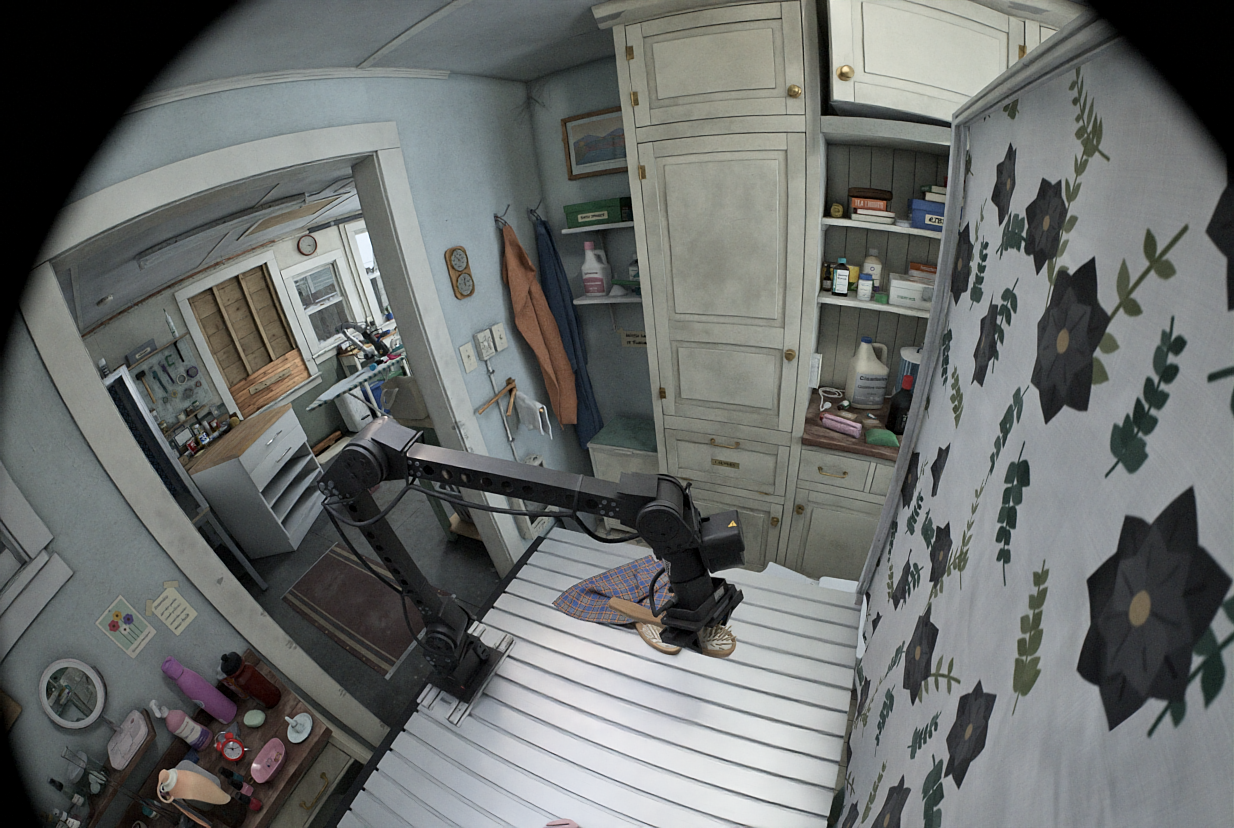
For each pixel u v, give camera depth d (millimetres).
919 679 446
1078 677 162
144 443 1850
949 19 450
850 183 1220
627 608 679
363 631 2137
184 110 363
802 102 800
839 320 1614
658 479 550
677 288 1336
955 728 316
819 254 1248
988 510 335
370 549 2676
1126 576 142
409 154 1020
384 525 605
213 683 850
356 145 831
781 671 856
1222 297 72
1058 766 155
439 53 793
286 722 850
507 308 1722
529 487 546
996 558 308
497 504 1966
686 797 688
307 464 3063
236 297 2692
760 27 681
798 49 694
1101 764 124
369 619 2201
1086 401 188
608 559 1139
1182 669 91
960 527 420
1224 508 81
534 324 1743
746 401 1528
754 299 1266
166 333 2140
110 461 522
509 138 1361
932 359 573
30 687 332
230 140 516
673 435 1757
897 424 1454
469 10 593
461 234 1362
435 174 1147
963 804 242
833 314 1598
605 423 2494
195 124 410
